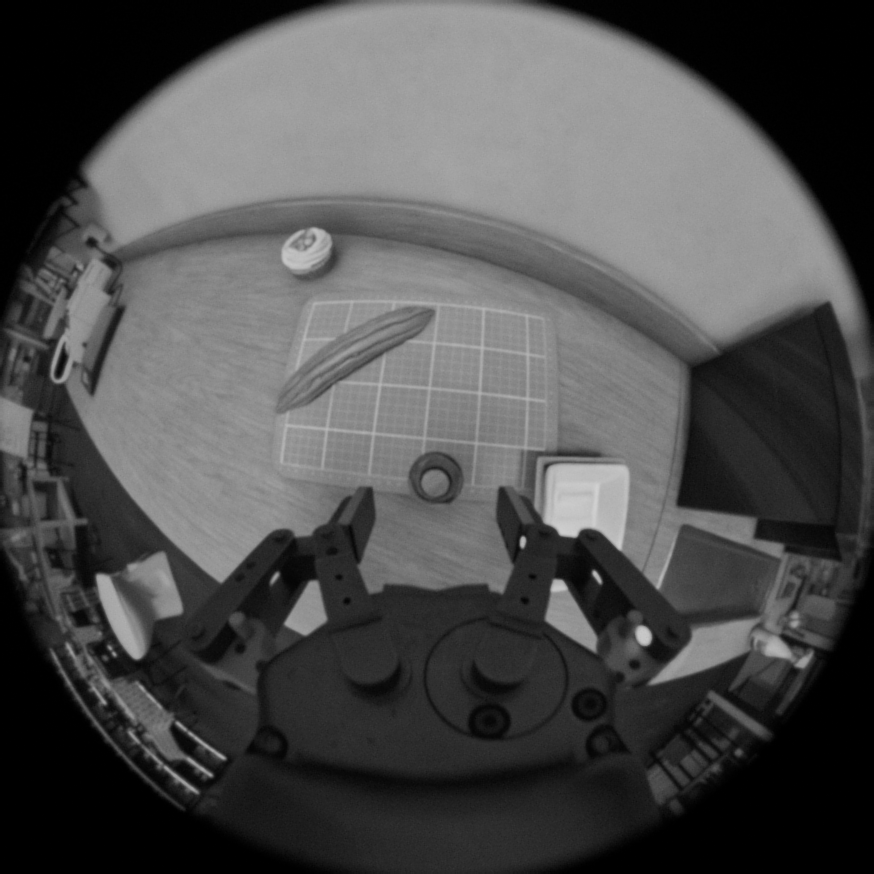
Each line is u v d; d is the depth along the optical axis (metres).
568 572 0.083
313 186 0.205
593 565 0.072
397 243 0.276
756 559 0.253
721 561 0.259
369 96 0.087
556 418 0.249
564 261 0.223
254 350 0.262
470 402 0.250
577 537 0.084
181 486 0.244
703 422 0.225
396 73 0.063
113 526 1.073
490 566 0.237
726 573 0.255
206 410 0.254
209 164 0.129
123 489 1.113
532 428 0.248
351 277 0.271
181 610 1.016
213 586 1.063
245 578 0.060
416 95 0.086
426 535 0.241
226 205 0.222
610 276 0.211
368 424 0.248
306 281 0.271
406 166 0.171
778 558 0.218
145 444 0.250
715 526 0.236
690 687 0.908
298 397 0.225
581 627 0.227
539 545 0.081
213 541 0.237
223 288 0.274
